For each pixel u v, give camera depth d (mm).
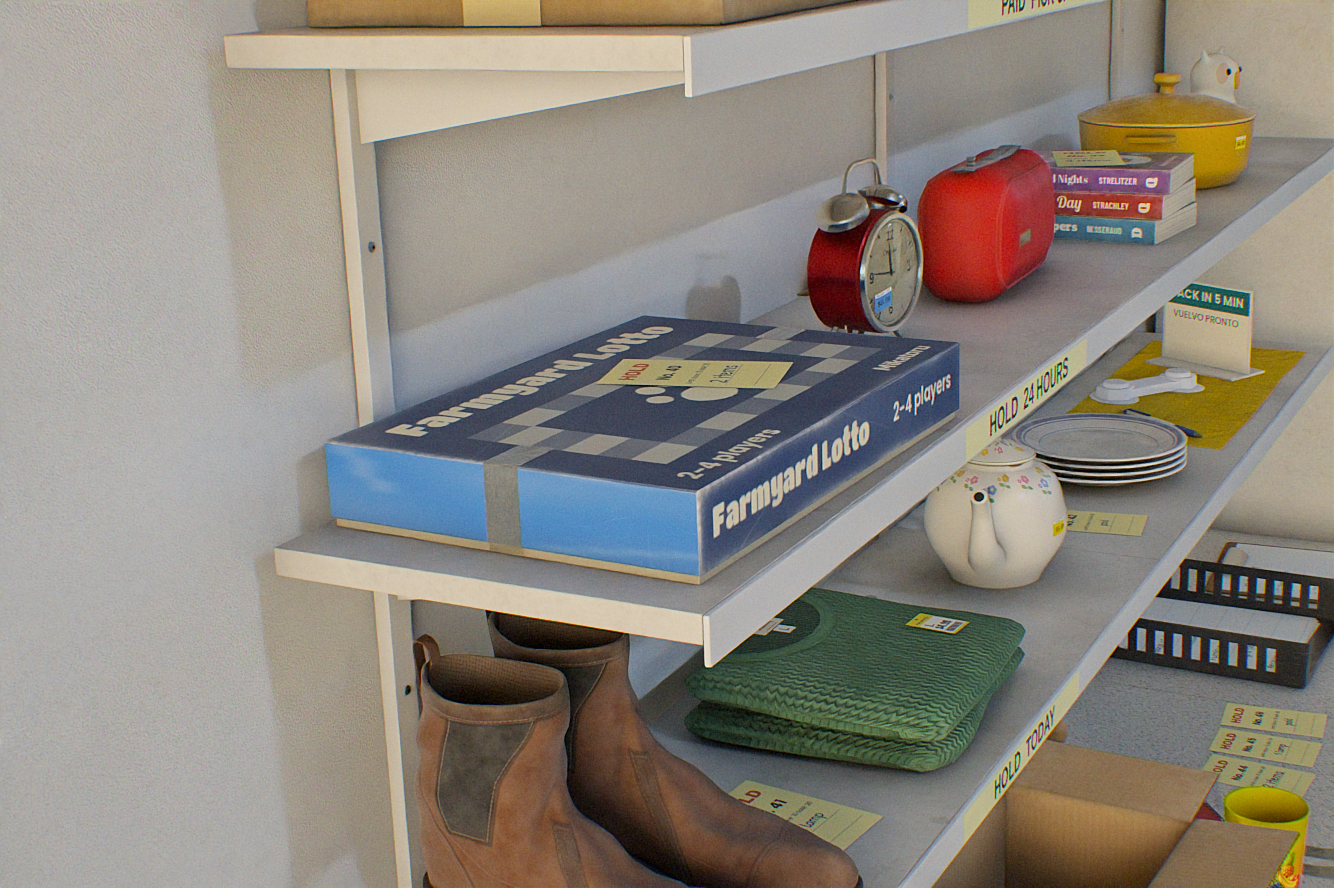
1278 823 1835
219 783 1139
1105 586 1866
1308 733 2313
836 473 1186
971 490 1839
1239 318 2604
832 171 1864
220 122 1085
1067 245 1986
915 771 1491
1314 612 2656
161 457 1068
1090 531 2023
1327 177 2827
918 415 1293
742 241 1701
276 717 1181
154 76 1035
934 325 1648
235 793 1153
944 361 1324
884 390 1238
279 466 1160
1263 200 2217
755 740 1529
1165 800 1891
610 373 1293
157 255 1050
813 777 1488
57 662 1013
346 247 1192
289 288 1153
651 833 1311
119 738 1060
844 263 1510
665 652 1644
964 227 1687
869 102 1930
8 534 974
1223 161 2287
